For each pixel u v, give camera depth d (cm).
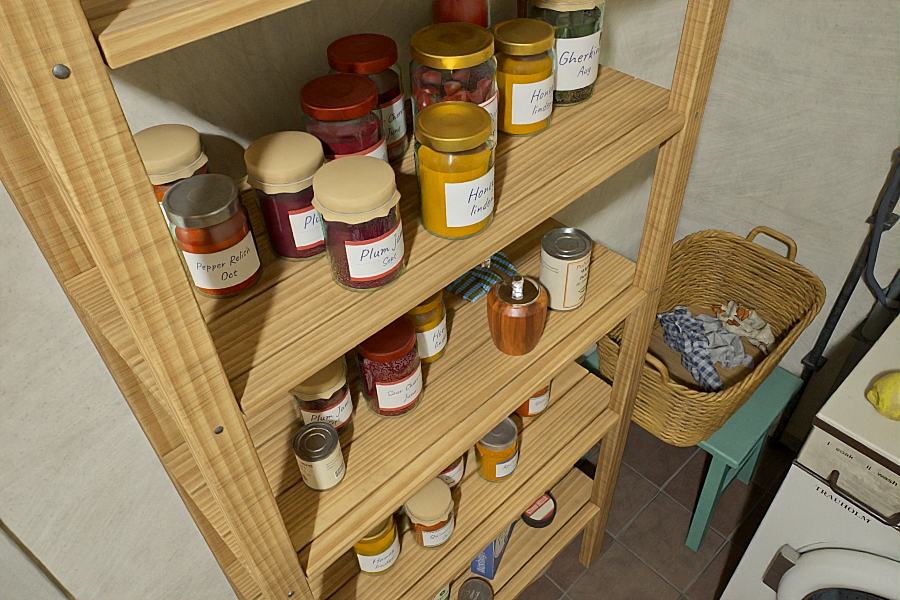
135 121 72.8
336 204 60.1
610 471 146.8
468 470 125.2
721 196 176.2
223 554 111.6
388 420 94.4
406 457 90.1
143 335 47.6
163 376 50.5
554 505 153.7
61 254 68.8
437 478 111.6
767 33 147.5
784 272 163.2
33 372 78.7
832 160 150.8
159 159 65.4
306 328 64.1
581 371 141.0
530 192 78.7
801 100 149.3
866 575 111.4
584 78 89.5
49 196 65.2
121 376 80.9
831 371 178.1
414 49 72.0
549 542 150.7
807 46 142.9
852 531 114.6
